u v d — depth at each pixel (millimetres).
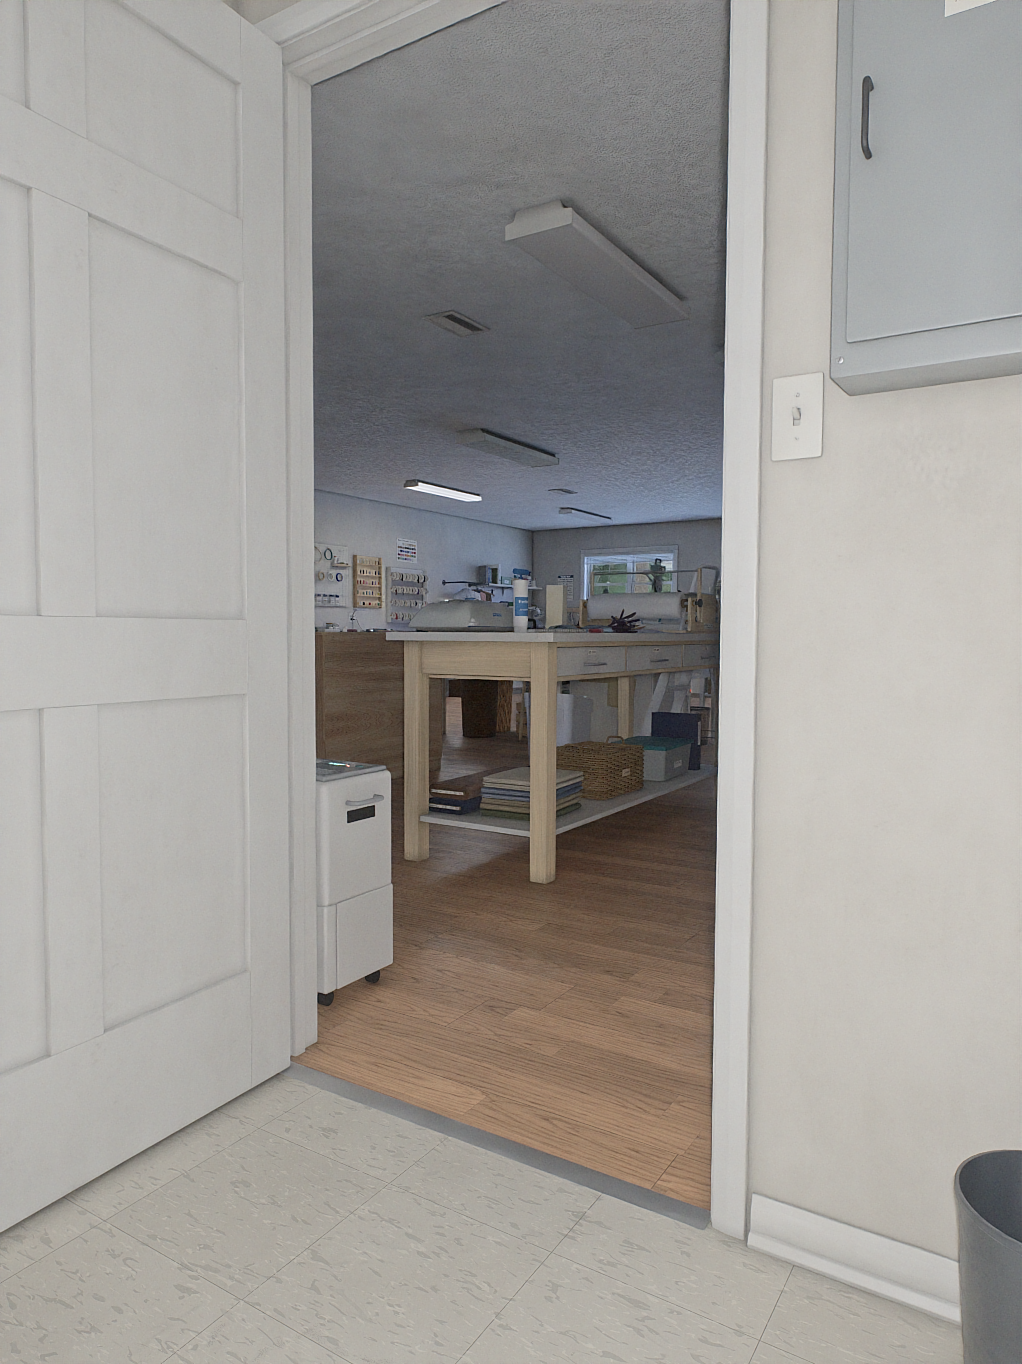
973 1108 1177
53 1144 1402
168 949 1596
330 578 10690
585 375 5814
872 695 1222
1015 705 1132
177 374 1575
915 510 1184
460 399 6427
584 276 3956
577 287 4083
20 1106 1354
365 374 5817
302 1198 1431
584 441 7811
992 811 1151
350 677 5176
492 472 9340
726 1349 1133
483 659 3357
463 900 3030
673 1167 1519
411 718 3525
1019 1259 935
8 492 1324
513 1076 1828
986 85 1029
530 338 5090
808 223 1241
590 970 2406
